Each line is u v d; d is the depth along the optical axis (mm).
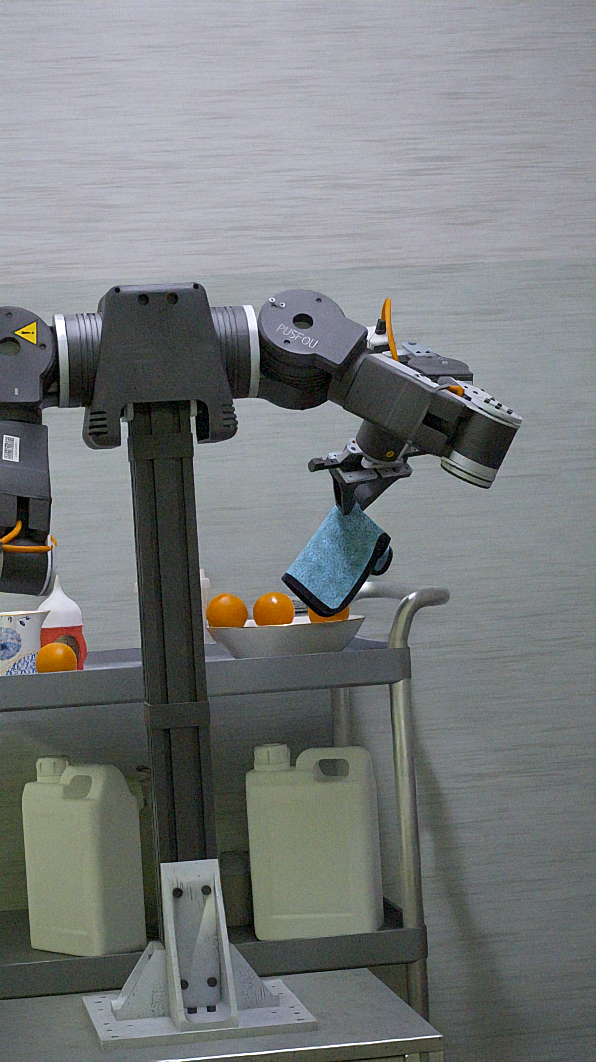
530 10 3532
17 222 3413
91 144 3430
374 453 2926
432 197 3509
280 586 3473
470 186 3518
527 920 3531
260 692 3007
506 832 3526
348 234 3489
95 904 3078
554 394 3538
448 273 3513
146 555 2692
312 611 3093
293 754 3476
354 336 2706
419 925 3040
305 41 3479
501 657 3525
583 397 3545
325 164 3484
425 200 3507
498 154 3524
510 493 3527
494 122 3523
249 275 3466
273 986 2834
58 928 3136
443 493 3511
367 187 3493
